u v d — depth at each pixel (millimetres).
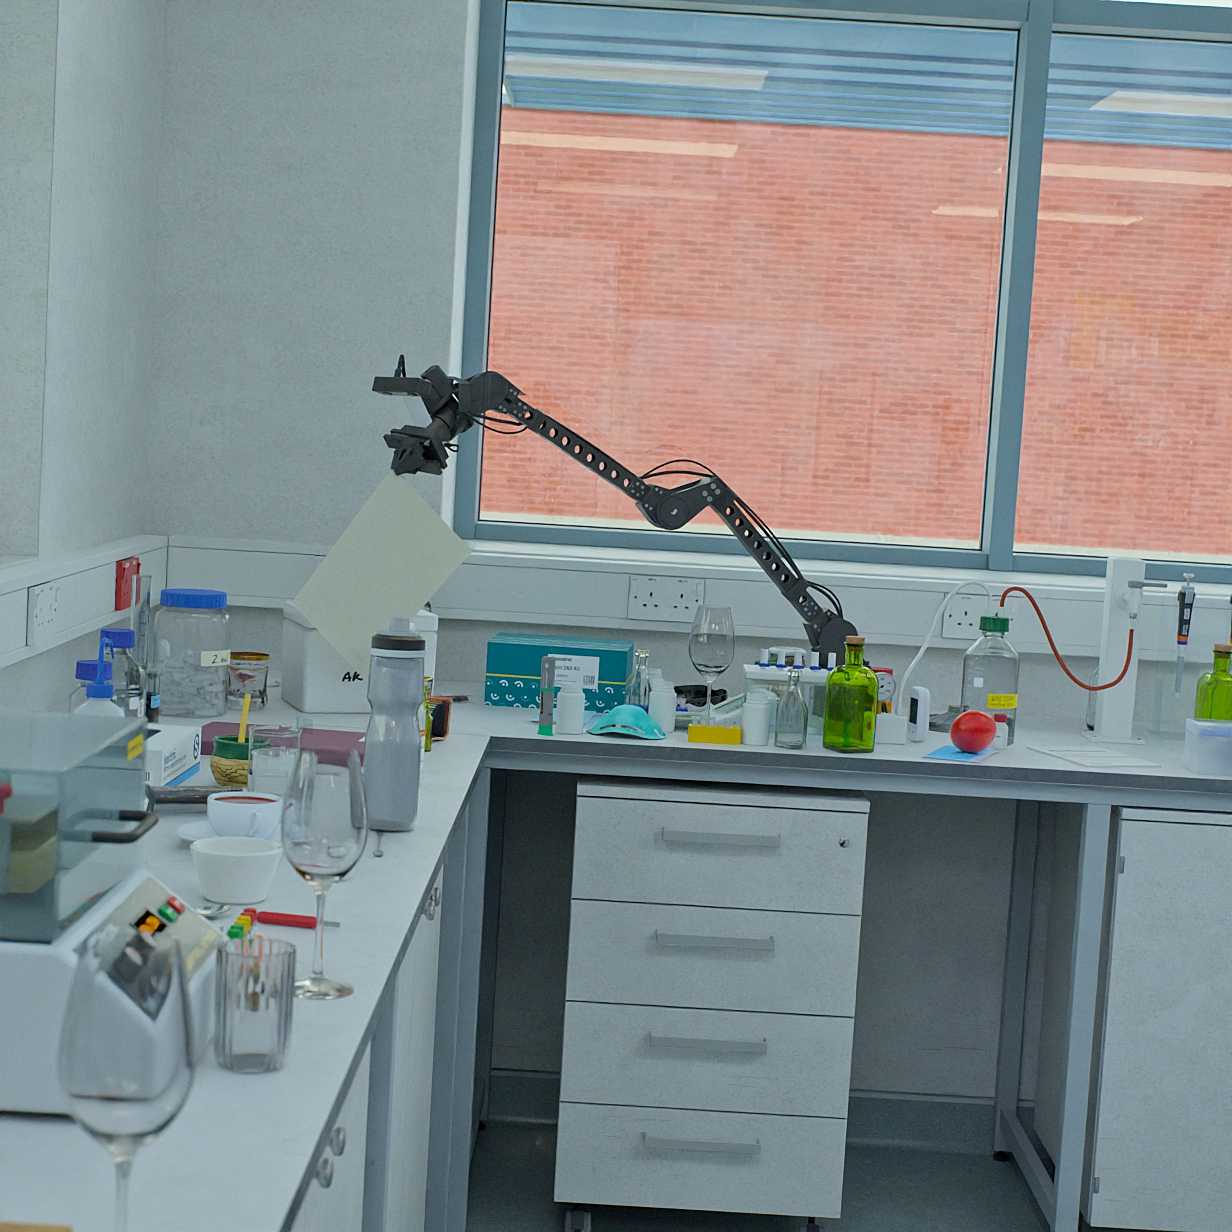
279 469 4716
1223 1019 4077
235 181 4666
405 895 2682
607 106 6596
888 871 4766
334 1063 1994
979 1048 4798
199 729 3439
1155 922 4062
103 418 4303
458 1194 4109
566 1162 4105
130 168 4405
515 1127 4814
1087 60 5397
